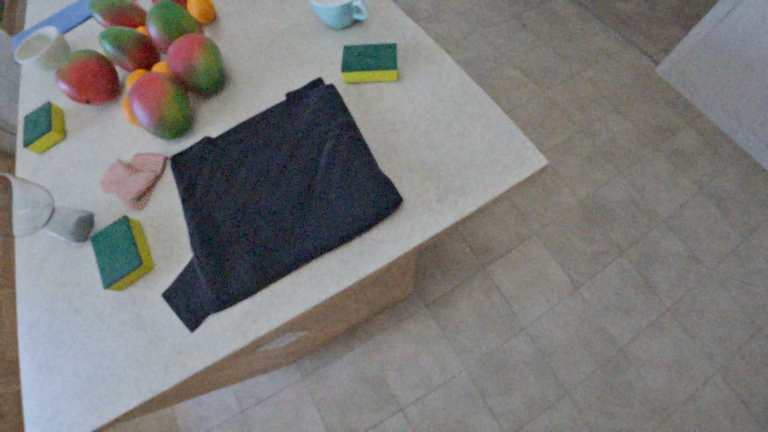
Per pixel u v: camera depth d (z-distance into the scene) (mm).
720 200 1296
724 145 1399
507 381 1115
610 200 1344
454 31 1818
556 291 1221
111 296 418
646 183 1360
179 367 375
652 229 1277
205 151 490
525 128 1520
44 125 522
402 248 413
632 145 1440
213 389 685
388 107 500
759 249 1197
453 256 1314
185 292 410
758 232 1224
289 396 1155
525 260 1280
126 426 1142
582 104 1552
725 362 1053
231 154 486
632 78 1597
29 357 392
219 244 419
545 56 1695
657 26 1740
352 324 1054
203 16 602
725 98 1363
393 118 491
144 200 467
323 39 577
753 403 991
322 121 486
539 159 445
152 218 461
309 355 1209
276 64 562
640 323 1141
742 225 1243
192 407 1158
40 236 468
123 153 517
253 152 484
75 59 499
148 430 1132
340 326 902
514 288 1242
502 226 1344
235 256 414
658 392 1043
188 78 491
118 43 482
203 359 377
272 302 399
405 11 1923
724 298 1139
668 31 1719
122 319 404
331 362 1193
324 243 408
